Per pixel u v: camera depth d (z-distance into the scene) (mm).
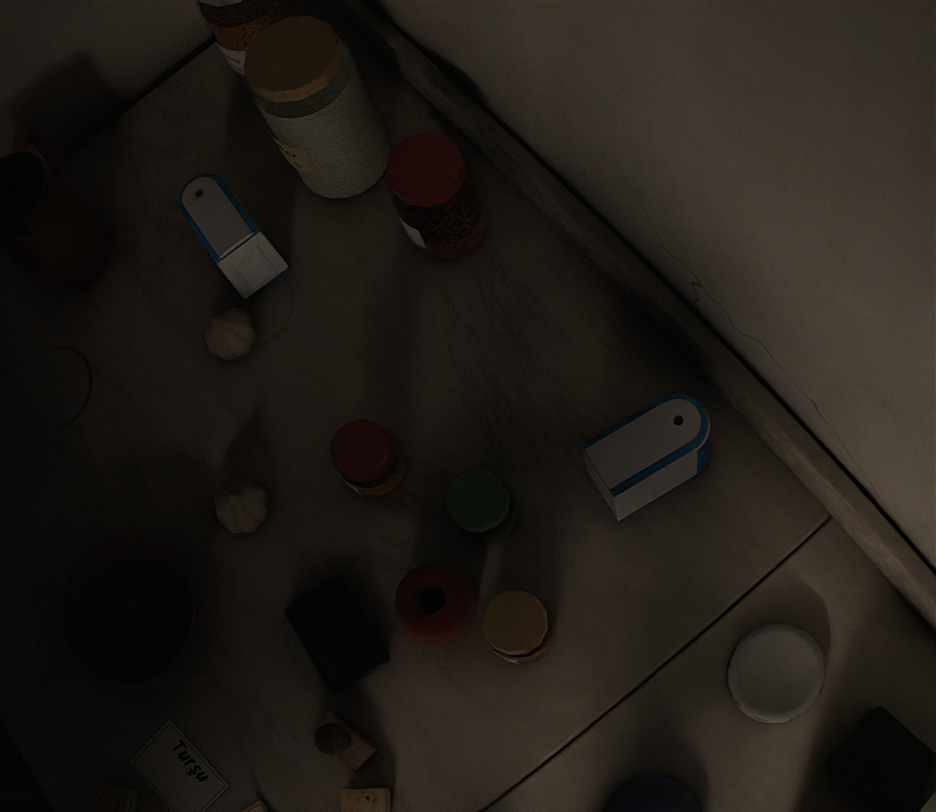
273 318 1044
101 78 1138
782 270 690
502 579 918
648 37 616
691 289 879
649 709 858
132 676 923
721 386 914
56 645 975
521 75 863
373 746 880
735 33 524
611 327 975
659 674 866
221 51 1063
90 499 1018
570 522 923
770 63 516
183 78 1173
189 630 908
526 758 864
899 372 631
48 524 1019
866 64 440
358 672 903
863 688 827
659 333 964
